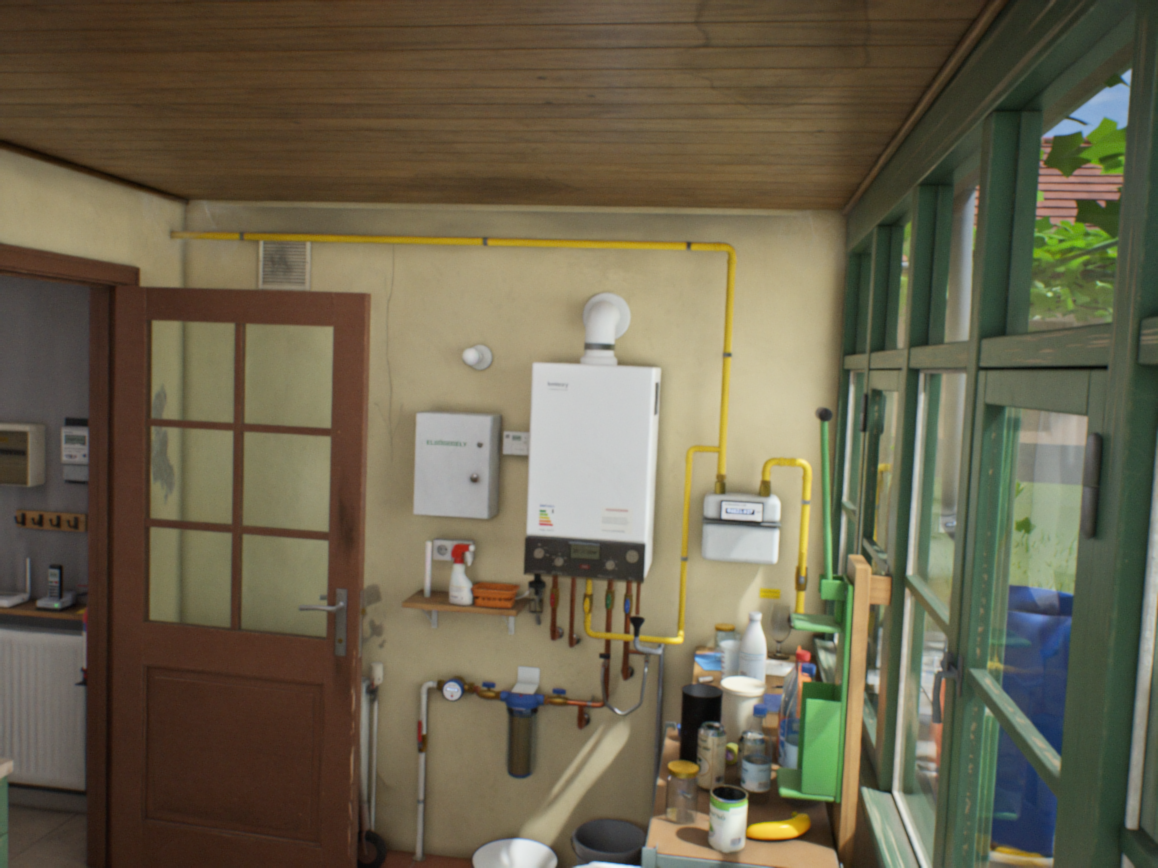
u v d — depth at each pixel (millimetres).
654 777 3437
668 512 3407
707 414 3364
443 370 3498
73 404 3731
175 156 2797
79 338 3709
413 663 3588
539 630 3506
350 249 3522
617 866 1938
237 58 1835
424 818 3621
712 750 2258
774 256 3295
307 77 1942
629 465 3115
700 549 3398
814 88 1877
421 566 3559
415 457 3379
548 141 2417
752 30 1572
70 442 3673
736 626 3396
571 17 1546
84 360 3712
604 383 3110
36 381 3749
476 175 2899
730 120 2143
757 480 3353
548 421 3146
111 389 3299
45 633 3700
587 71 1827
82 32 1719
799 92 1908
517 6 1508
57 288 3710
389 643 3597
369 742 3635
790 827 2046
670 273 3352
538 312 3432
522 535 3493
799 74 1793
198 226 3606
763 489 3251
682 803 2208
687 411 3374
